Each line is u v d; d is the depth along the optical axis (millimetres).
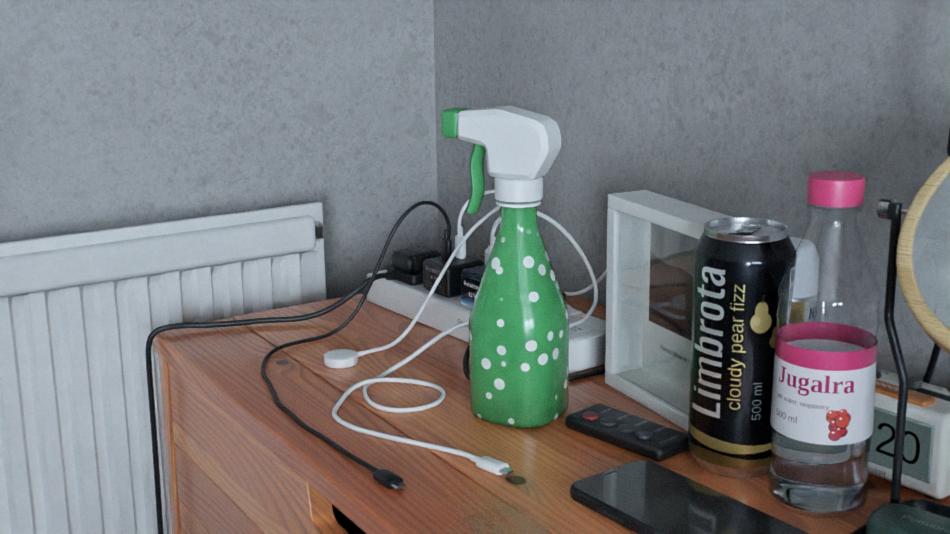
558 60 1269
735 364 806
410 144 1492
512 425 919
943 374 915
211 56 1339
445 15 1448
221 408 1021
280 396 993
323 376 1037
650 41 1142
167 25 1307
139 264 1232
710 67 1079
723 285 797
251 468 994
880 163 936
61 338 1216
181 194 1354
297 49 1390
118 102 1297
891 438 810
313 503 899
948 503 794
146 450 1278
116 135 1303
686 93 1110
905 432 801
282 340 1131
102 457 1264
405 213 1133
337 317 1198
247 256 1291
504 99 1366
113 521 1285
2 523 1225
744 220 840
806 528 762
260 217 1300
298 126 1410
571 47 1247
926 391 819
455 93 1454
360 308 1226
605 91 1210
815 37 973
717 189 1093
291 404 975
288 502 933
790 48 997
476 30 1395
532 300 899
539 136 874
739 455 821
